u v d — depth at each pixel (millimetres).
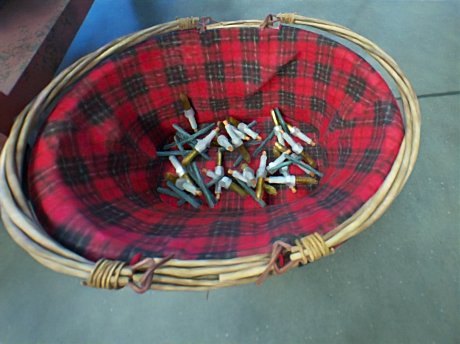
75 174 262
